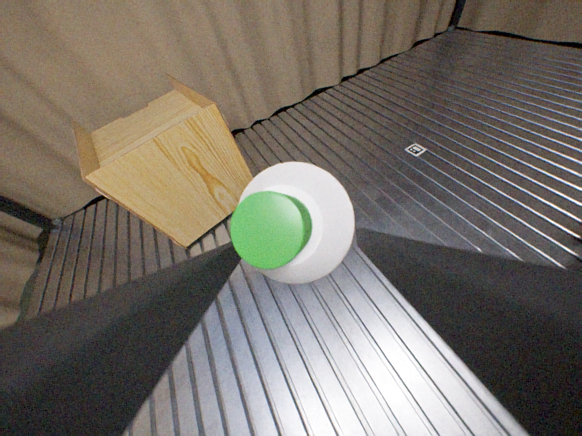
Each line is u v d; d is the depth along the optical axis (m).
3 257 0.569
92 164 0.404
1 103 0.505
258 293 0.450
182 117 0.487
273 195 0.071
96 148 0.481
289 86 0.827
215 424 0.340
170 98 0.569
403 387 0.331
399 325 0.369
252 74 0.728
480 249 0.415
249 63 0.701
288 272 0.095
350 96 0.833
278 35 0.697
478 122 0.622
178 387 0.379
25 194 0.648
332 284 0.442
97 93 0.588
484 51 0.834
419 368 0.340
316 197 0.089
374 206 0.533
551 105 0.598
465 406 0.299
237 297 0.455
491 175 0.514
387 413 0.318
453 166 0.547
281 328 0.402
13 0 0.436
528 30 0.822
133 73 0.597
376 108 0.753
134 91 0.617
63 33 0.486
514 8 0.834
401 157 0.595
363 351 0.357
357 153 0.639
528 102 0.623
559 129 0.545
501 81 0.704
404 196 0.519
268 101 0.825
